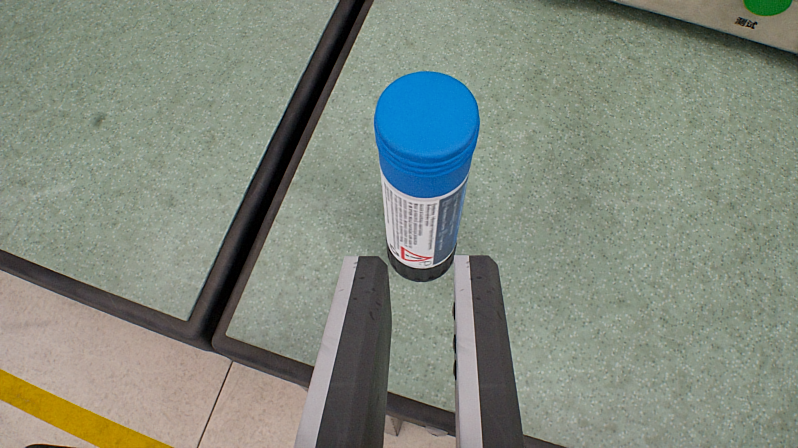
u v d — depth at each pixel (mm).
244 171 245
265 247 231
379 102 145
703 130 248
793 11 231
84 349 997
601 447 198
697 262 224
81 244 233
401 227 182
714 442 197
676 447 197
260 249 233
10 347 999
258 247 233
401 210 170
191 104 259
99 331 1010
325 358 96
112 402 959
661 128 249
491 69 263
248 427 942
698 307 217
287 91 261
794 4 228
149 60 270
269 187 249
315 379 92
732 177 239
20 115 260
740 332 212
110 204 240
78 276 227
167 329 222
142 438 934
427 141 140
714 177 239
